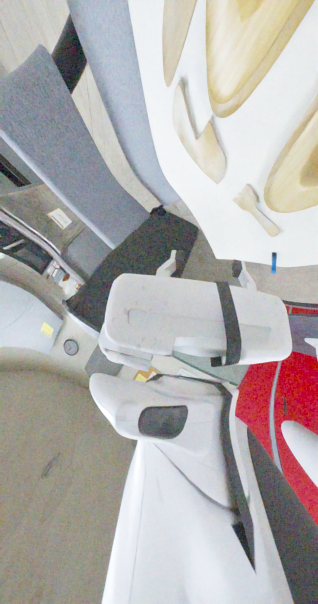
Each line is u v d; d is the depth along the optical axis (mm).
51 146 351
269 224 196
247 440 109
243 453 99
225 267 1418
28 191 953
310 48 136
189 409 64
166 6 129
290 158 138
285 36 132
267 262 278
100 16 334
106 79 365
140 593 61
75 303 778
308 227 186
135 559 65
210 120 162
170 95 170
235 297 126
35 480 1001
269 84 144
